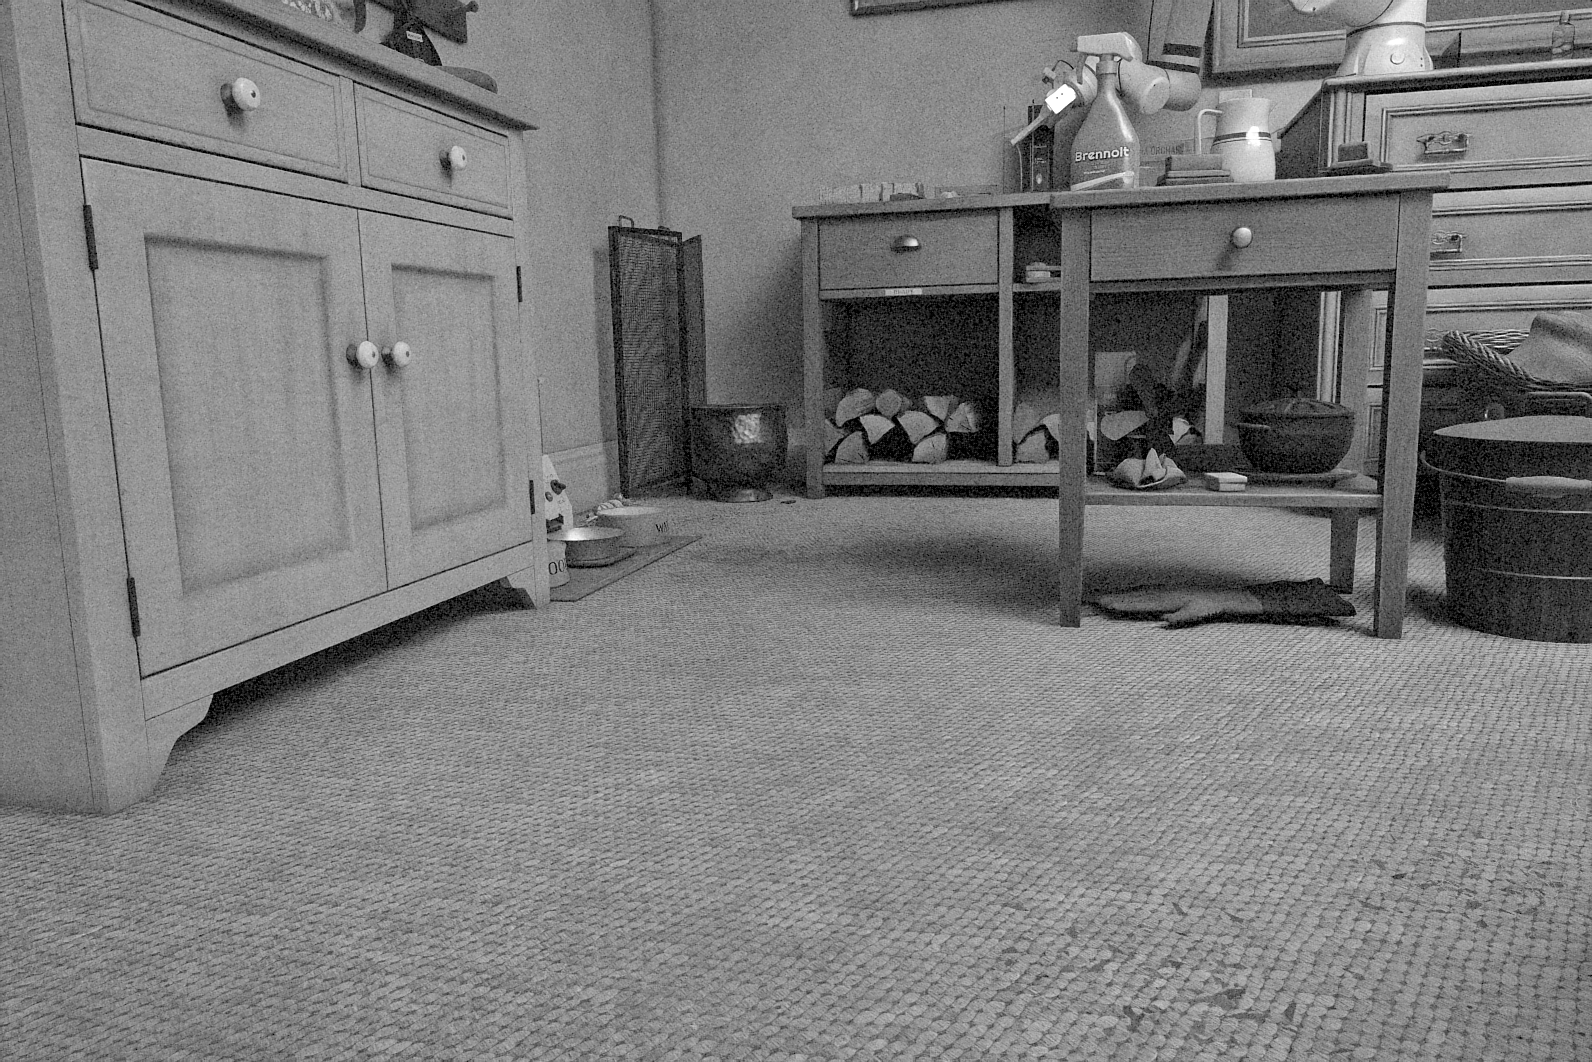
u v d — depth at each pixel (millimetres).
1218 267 1521
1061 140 3265
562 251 2926
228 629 1181
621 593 1966
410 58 1447
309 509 1309
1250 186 1485
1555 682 1337
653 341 3353
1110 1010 700
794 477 3600
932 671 1445
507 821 1008
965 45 3290
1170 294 1827
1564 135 2363
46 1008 730
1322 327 2538
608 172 3201
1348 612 1601
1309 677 1380
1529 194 2394
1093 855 913
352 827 1003
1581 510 1456
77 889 896
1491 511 1521
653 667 1495
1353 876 867
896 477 3104
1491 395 2134
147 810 1053
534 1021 703
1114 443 1817
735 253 3555
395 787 1095
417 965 771
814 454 3140
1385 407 1515
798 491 3347
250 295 1211
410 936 810
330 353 1345
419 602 1525
